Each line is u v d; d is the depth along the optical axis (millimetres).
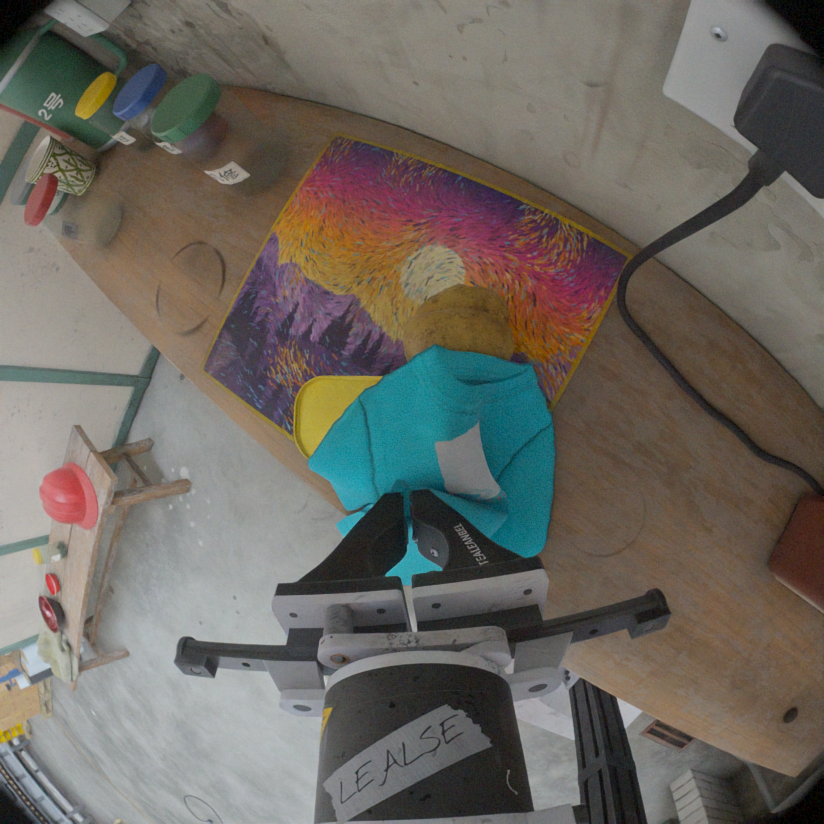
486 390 267
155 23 244
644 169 196
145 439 1517
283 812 1480
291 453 363
